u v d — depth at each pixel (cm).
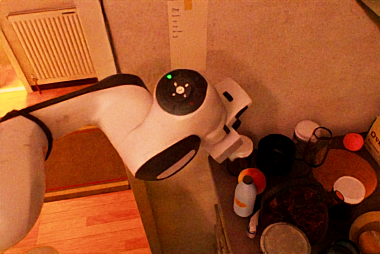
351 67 91.2
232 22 75.4
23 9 233.3
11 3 229.0
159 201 125.5
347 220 91.2
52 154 232.0
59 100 43.1
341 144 110.2
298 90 94.4
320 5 75.8
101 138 240.6
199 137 49.2
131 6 68.9
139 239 185.7
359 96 100.4
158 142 44.0
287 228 70.4
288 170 100.6
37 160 35.1
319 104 100.1
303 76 90.8
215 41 78.3
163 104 41.8
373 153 105.3
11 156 32.8
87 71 267.6
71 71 264.7
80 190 209.8
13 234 31.3
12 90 285.2
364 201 95.0
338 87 96.1
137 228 190.4
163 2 69.4
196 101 41.4
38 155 35.9
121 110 47.0
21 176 32.0
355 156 105.2
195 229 147.0
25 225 32.1
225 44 79.3
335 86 95.6
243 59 83.4
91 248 183.2
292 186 73.6
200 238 154.5
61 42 245.3
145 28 73.0
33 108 40.3
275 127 104.7
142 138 44.6
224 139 59.7
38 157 35.7
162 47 77.2
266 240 68.8
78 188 210.9
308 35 81.2
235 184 101.0
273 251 67.1
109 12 69.1
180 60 80.4
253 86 90.6
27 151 34.4
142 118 46.4
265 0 72.7
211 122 46.3
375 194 96.4
